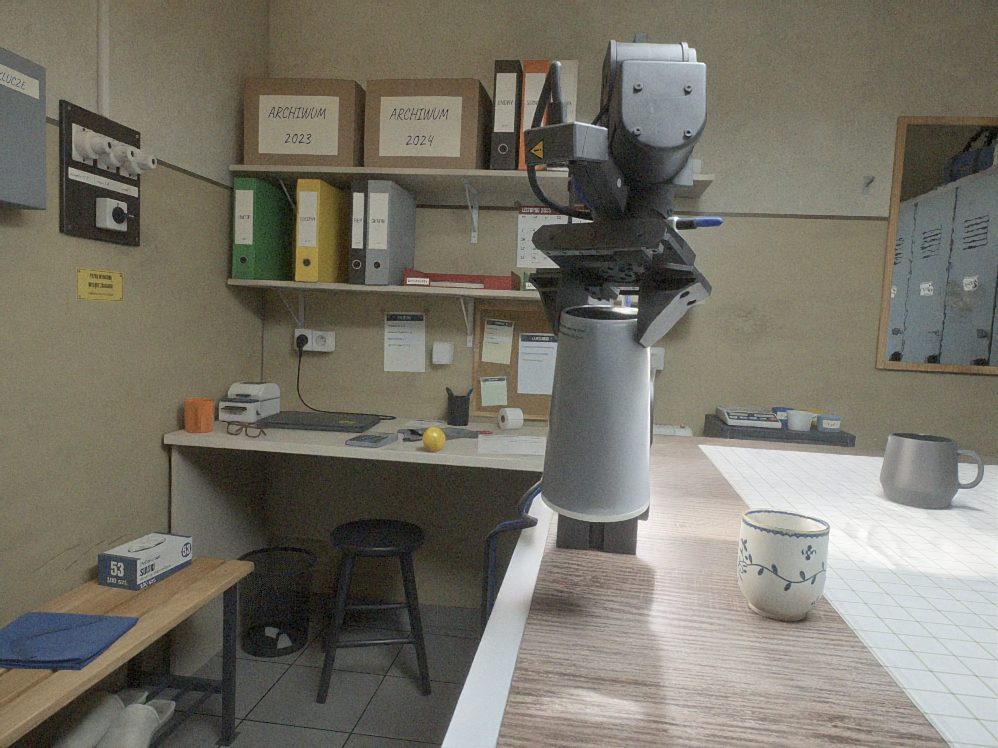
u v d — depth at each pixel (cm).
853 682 47.3
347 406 248.3
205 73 205.3
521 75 209.0
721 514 89.2
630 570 67.0
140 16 175.4
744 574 57.9
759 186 224.5
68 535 161.1
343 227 235.2
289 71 241.7
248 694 199.8
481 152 214.8
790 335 226.7
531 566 67.7
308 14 239.3
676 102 46.7
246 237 217.7
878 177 219.6
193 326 206.6
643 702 43.5
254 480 241.5
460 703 42.9
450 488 240.5
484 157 219.7
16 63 129.5
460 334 240.9
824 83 219.6
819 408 227.3
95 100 161.6
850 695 45.5
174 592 161.1
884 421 225.0
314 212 214.2
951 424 222.4
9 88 128.3
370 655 226.1
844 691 46.0
